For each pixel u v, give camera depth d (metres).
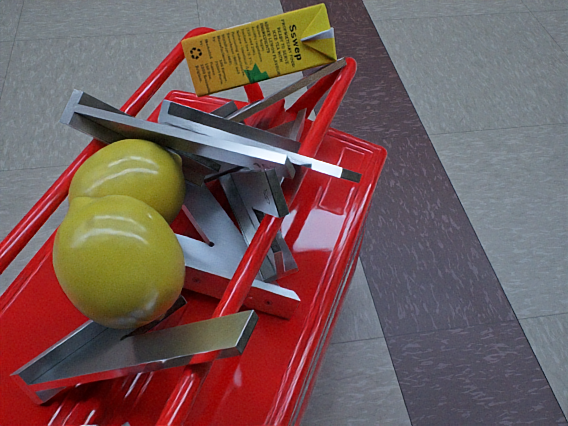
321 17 0.391
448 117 0.849
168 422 0.246
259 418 0.326
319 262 0.398
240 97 0.862
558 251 0.692
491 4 1.067
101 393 0.312
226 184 0.405
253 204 0.348
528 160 0.794
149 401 0.323
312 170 0.452
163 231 0.288
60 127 0.804
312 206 0.429
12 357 0.342
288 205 0.334
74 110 0.355
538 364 0.594
